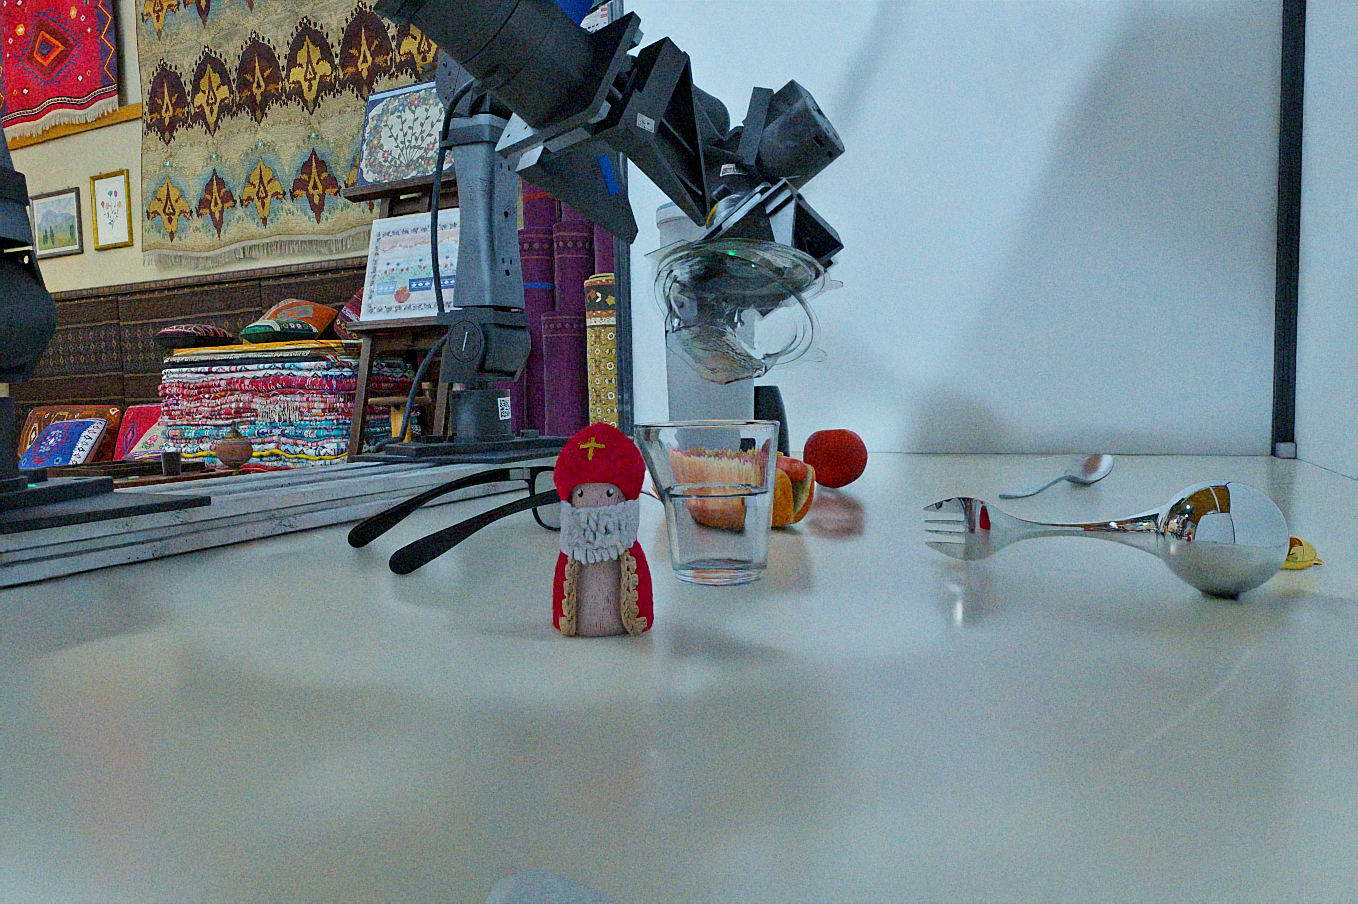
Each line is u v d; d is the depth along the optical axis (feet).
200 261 15.135
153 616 1.338
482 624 1.250
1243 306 3.654
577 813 0.684
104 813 0.701
